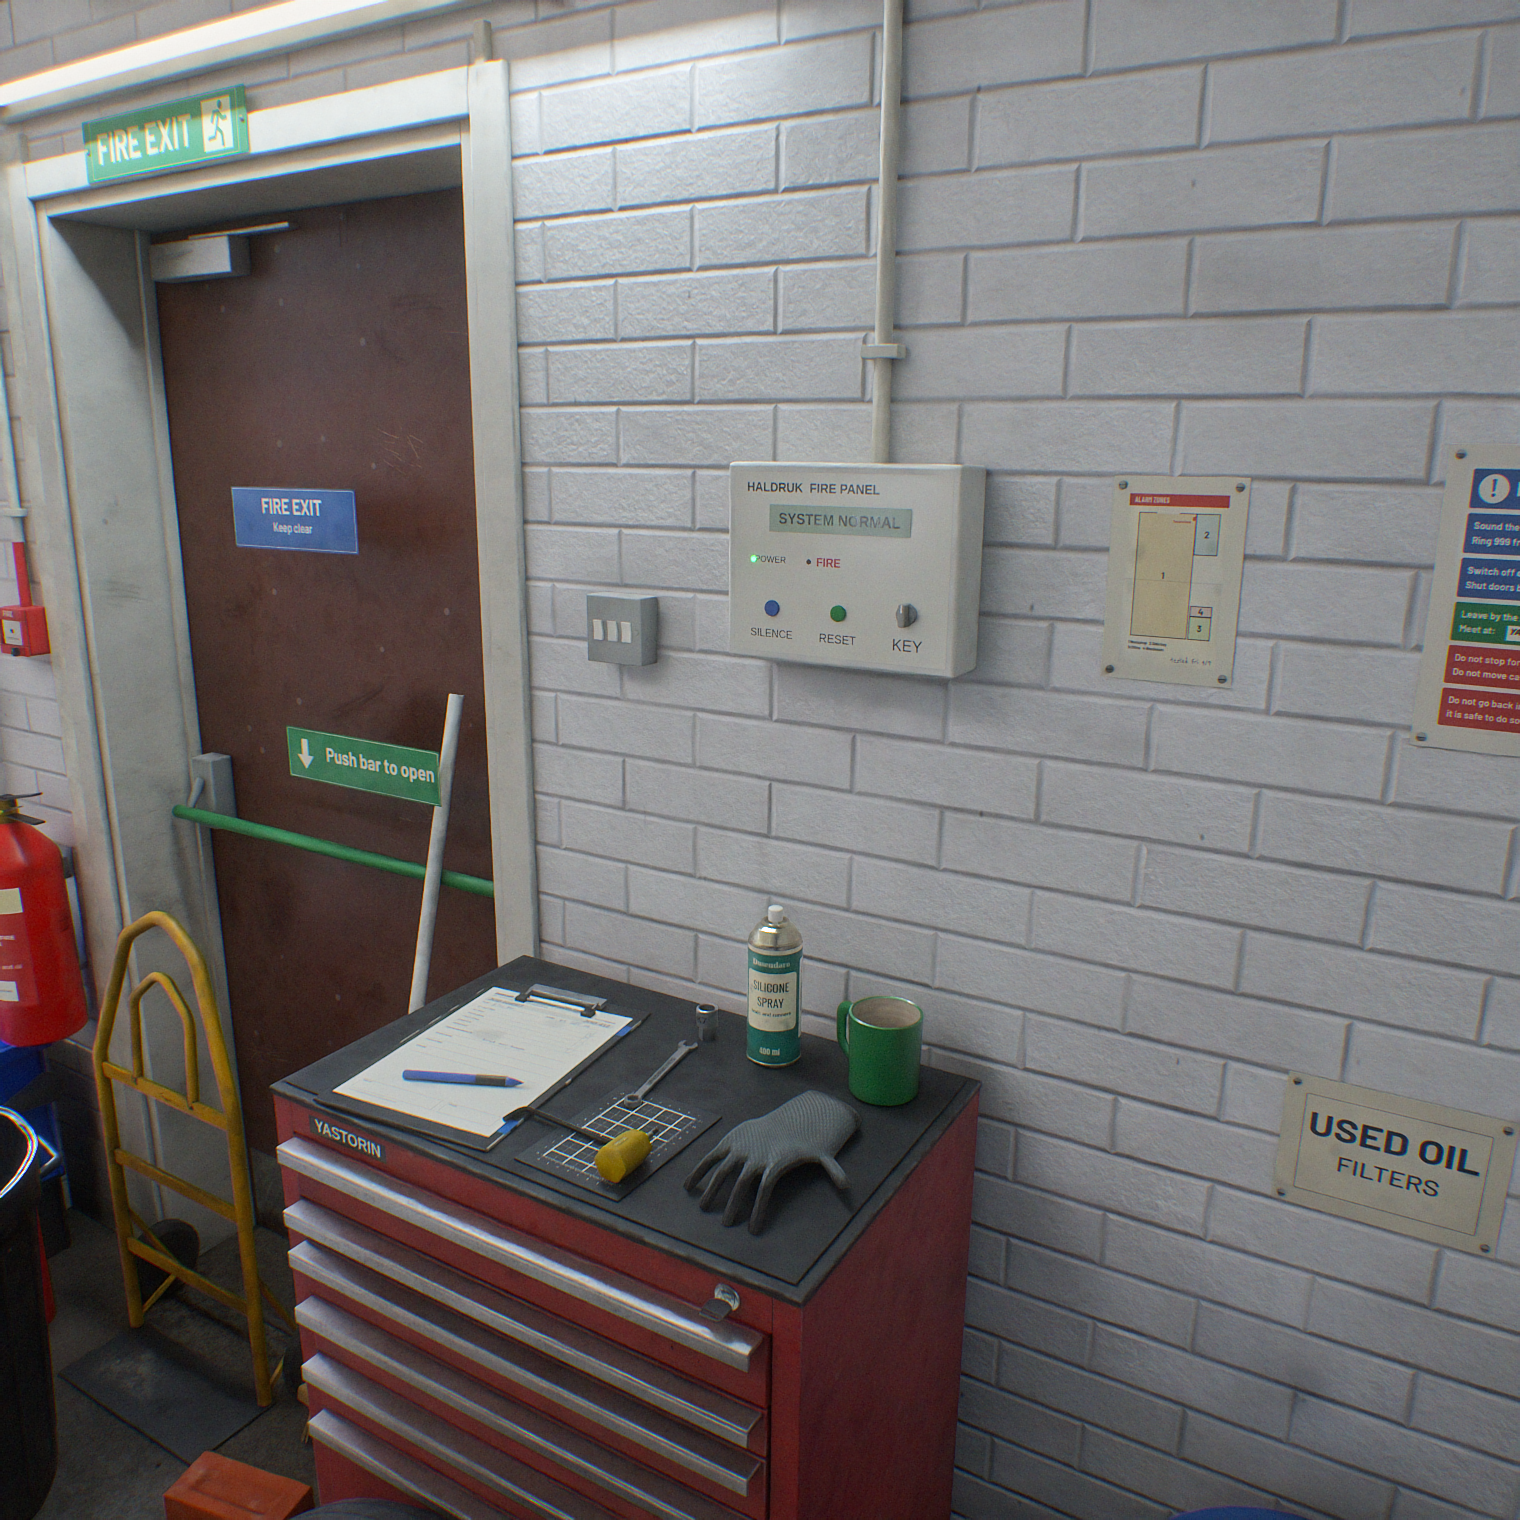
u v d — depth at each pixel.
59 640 2.222
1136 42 1.118
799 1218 1.125
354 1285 1.308
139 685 2.269
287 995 2.420
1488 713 1.086
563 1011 1.525
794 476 1.318
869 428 1.336
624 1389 1.118
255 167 1.730
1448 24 0.993
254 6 1.669
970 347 1.260
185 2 1.737
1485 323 1.026
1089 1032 1.354
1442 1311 1.218
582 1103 1.321
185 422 2.213
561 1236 1.162
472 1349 1.224
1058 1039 1.375
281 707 2.240
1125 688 1.253
